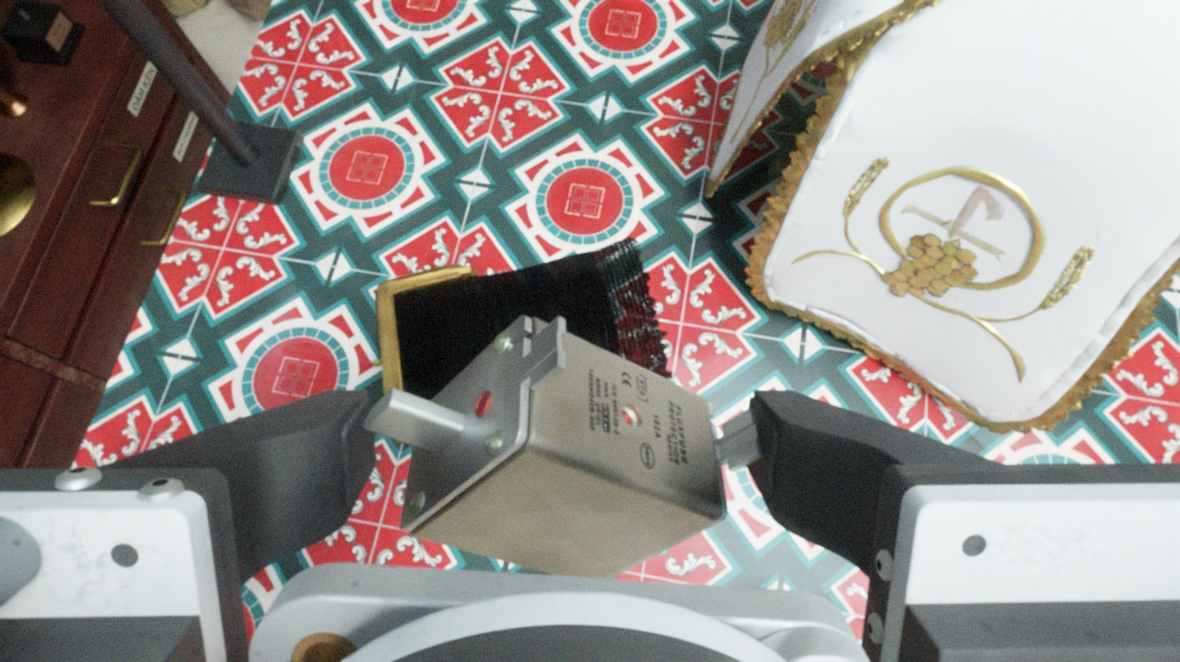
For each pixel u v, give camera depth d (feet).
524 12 1.986
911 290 1.396
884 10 1.074
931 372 1.513
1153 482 0.293
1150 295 1.165
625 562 0.533
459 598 0.210
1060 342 1.294
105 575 0.264
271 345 1.660
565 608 0.184
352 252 1.740
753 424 0.500
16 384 3.184
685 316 1.672
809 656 0.203
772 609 0.221
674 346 1.647
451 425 0.469
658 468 0.465
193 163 4.162
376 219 1.770
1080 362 1.299
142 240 3.833
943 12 1.044
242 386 1.627
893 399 1.598
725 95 1.883
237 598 0.301
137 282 3.842
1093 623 0.275
